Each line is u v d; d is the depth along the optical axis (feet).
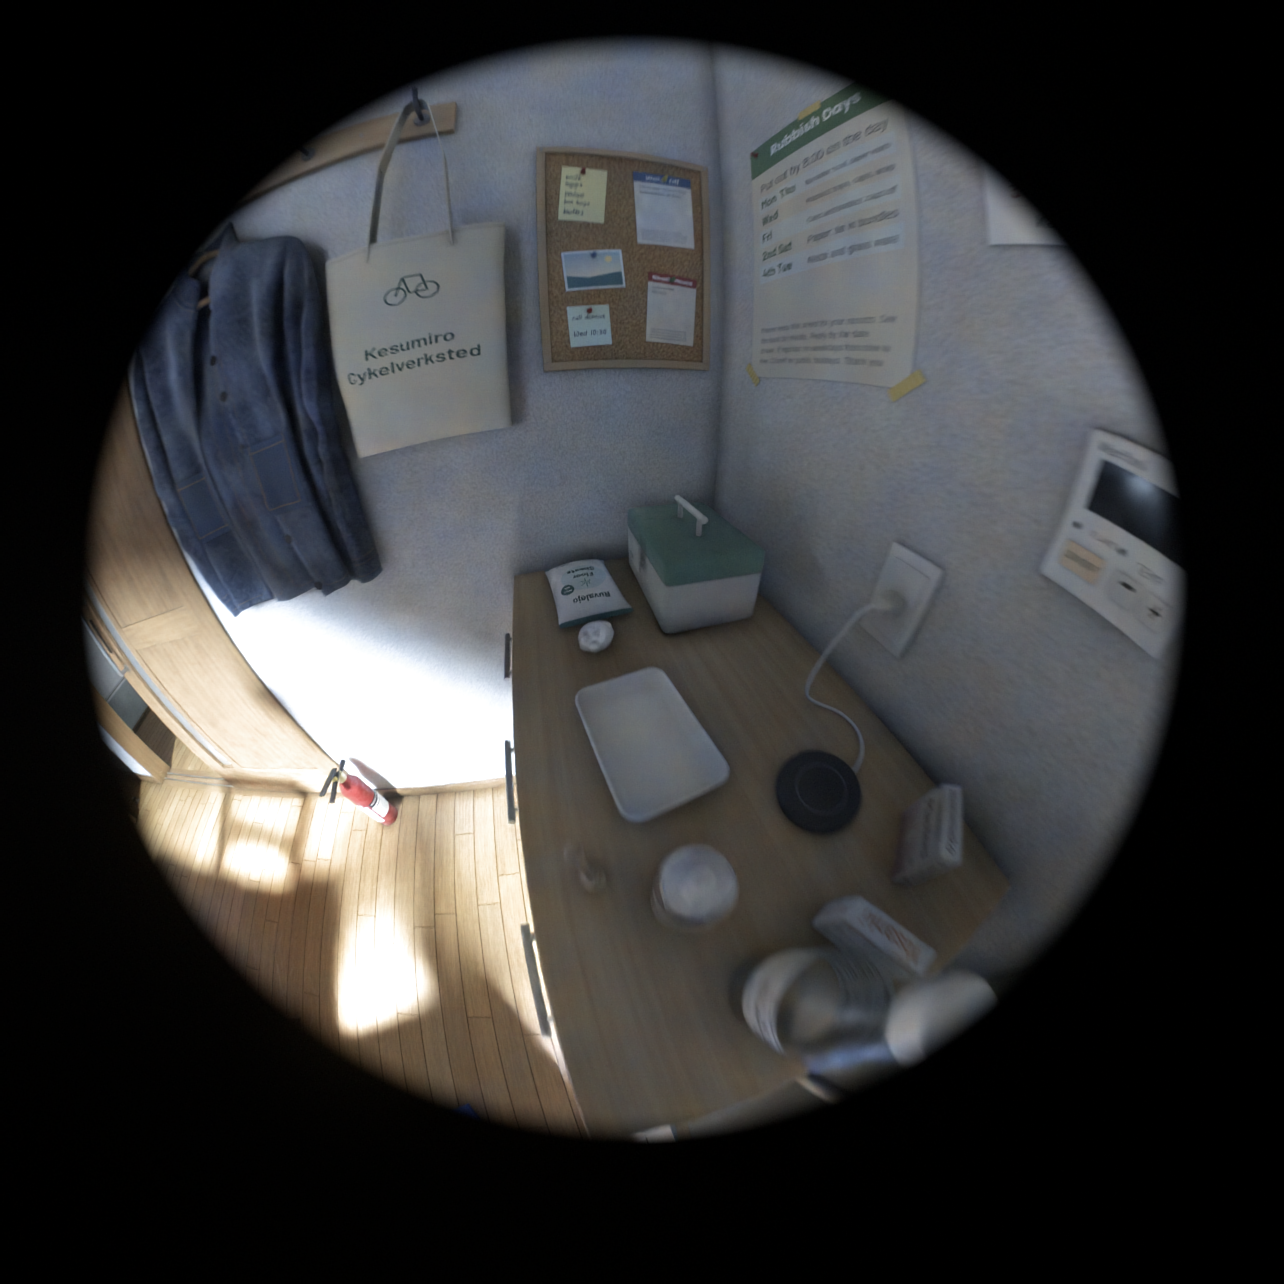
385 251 0.821
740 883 0.688
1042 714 0.484
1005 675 0.616
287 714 2.087
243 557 1.311
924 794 0.791
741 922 0.594
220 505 1.065
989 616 0.670
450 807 3.152
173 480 0.803
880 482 1.005
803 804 0.836
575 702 1.193
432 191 0.802
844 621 1.311
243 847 1.838
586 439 1.838
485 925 2.095
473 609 2.205
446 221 0.937
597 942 0.568
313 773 2.677
